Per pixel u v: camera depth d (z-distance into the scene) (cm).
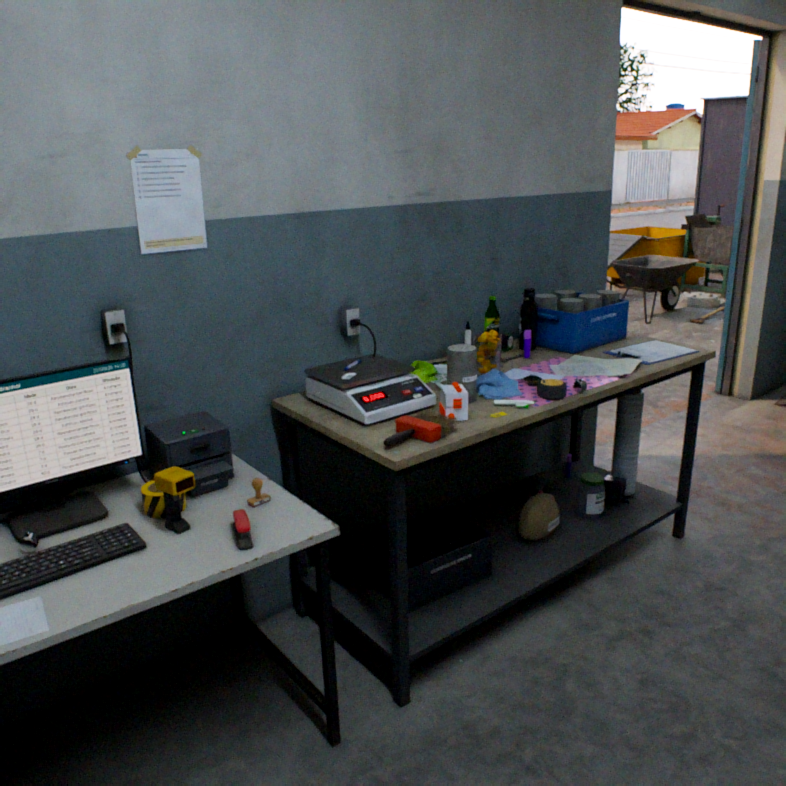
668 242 851.1
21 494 203.1
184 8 198.7
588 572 293.7
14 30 174.3
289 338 247.1
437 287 283.8
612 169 334.8
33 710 220.4
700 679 230.7
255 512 193.6
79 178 192.8
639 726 212.4
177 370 224.3
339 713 221.7
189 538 180.8
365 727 215.8
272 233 233.4
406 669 220.4
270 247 234.1
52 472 186.7
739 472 380.3
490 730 213.3
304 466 264.2
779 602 268.8
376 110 246.5
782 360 508.3
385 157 253.6
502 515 305.8
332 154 240.0
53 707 224.4
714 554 303.3
